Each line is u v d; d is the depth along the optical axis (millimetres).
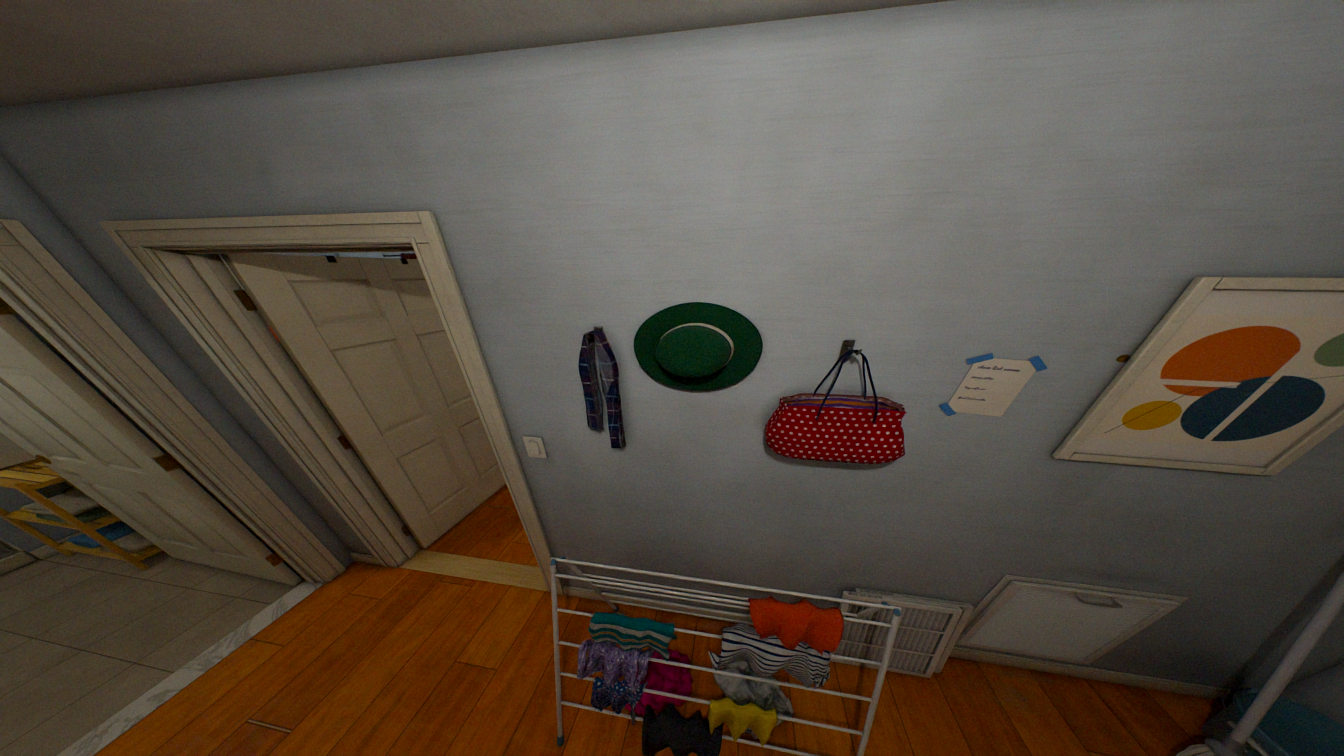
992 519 984
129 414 1143
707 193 668
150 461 1238
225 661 1363
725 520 1179
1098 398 747
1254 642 1075
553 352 925
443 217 778
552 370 958
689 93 592
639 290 794
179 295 1019
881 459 785
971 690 1271
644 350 849
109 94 752
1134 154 543
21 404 1198
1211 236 580
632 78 594
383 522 1683
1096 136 539
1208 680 1213
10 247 895
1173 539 919
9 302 938
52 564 1814
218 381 1228
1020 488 912
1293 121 498
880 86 549
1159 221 581
